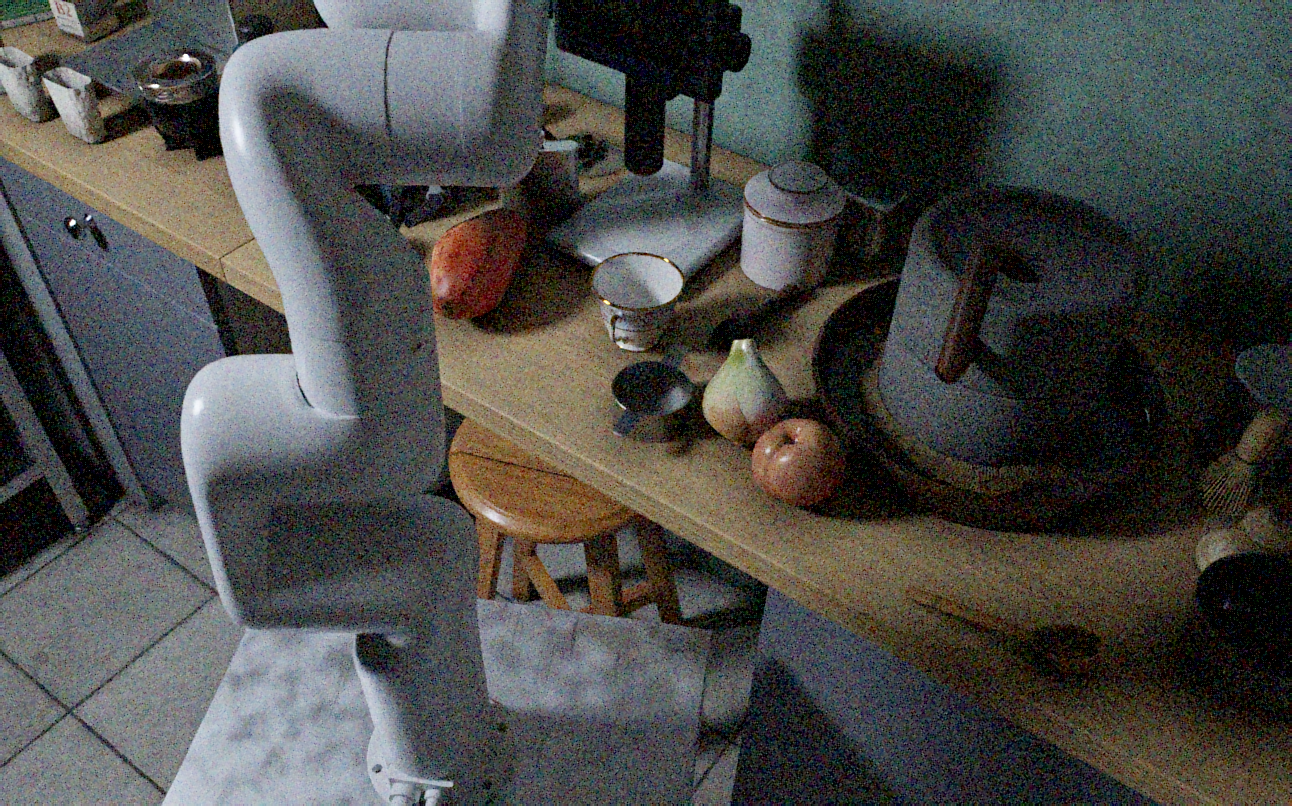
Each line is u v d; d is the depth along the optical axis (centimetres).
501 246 110.8
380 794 90.6
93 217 142.7
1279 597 86.7
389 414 63.6
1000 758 96.1
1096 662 83.5
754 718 117.7
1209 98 101.9
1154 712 83.4
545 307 115.8
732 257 122.7
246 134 56.8
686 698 98.6
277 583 69.8
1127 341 106.4
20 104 137.8
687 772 93.6
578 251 119.3
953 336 84.1
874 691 101.4
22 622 188.5
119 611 190.5
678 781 93.0
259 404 63.8
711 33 97.7
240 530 68.1
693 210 124.7
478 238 109.0
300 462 64.2
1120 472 98.3
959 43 113.0
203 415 63.7
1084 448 99.9
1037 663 86.2
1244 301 111.3
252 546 69.1
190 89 126.9
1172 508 98.0
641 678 100.0
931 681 95.4
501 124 58.9
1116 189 112.3
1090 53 105.9
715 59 99.6
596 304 116.3
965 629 88.3
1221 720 83.1
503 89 58.5
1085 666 83.4
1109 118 108.5
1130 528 96.2
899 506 97.4
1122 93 106.3
